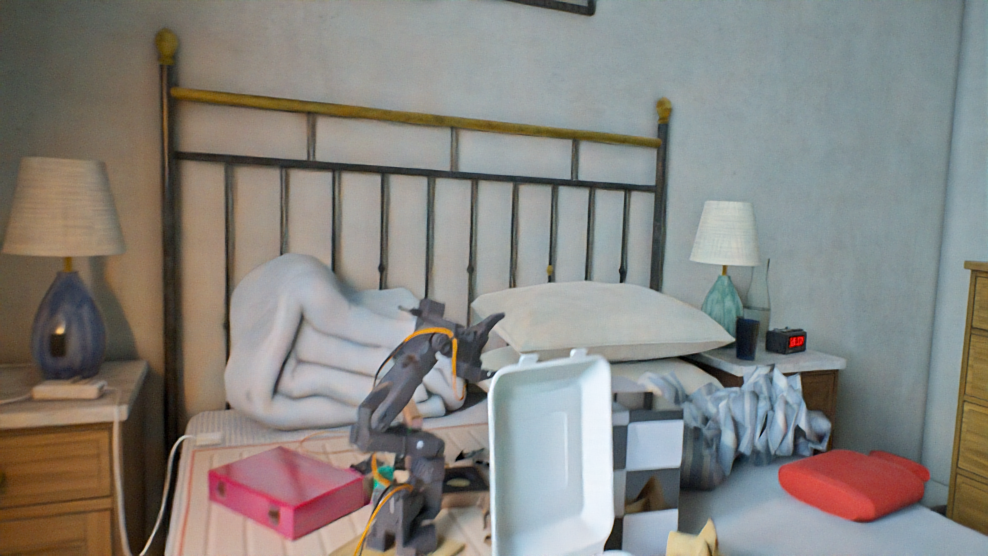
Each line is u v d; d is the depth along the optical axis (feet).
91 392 4.263
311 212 5.753
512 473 2.818
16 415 3.973
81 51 4.974
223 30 5.340
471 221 6.240
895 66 8.427
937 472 9.205
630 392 3.564
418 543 3.172
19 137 4.875
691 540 3.186
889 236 8.697
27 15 4.822
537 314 5.144
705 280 7.552
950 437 9.037
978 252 8.688
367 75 5.827
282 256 5.320
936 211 9.019
